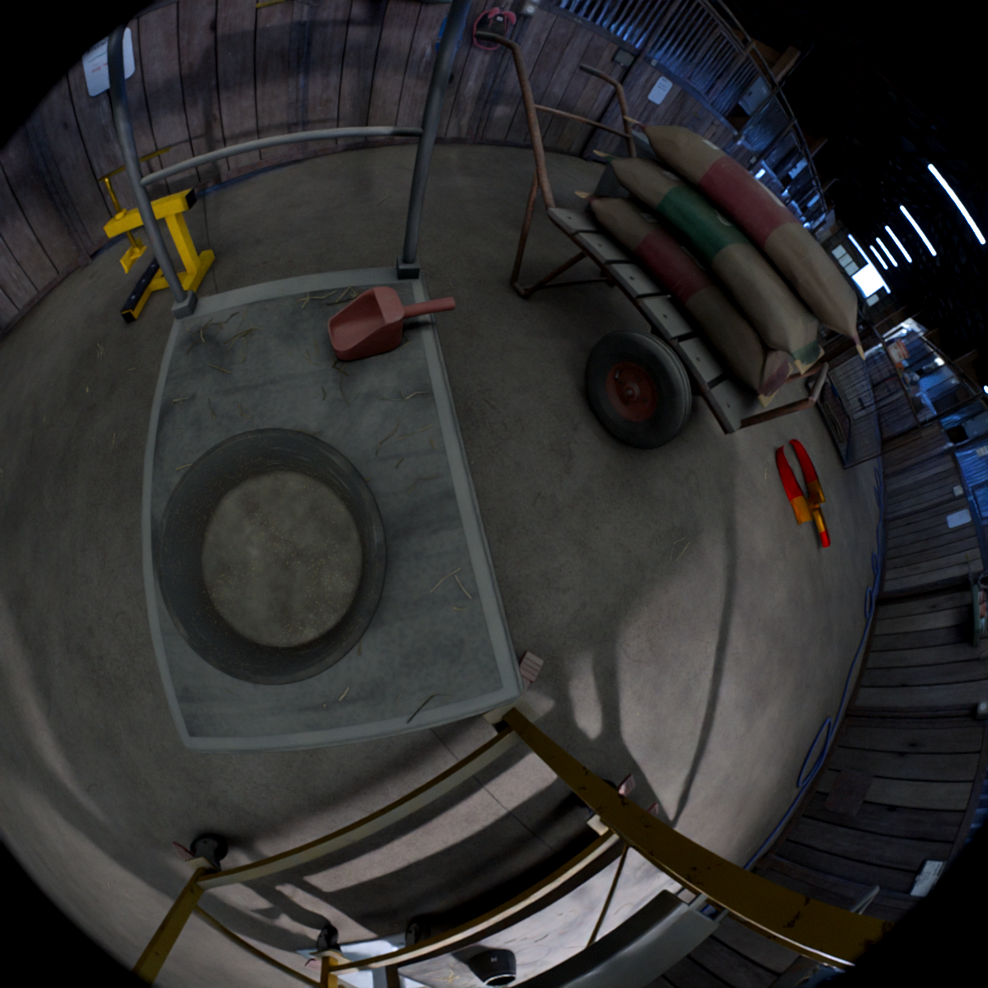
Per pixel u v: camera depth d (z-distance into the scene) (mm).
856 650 1221
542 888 364
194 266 662
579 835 594
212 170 733
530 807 601
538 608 754
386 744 579
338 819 483
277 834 418
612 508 882
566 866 404
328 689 402
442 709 439
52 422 452
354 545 465
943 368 1793
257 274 791
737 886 70
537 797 613
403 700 427
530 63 873
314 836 446
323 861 422
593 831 605
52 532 405
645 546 881
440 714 436
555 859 555
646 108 1319
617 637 785
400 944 326
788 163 2121
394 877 451
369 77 720
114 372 574
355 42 467
